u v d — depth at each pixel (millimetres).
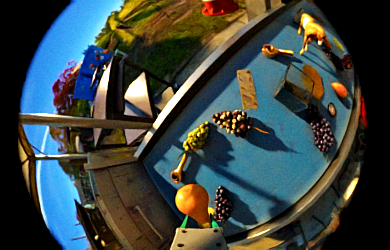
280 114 197
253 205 214
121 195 248
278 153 197
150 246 162
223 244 64
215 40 1199
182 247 64
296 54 144
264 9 196
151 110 767
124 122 275
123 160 350
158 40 1884
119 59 594
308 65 118
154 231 197
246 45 231
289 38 141
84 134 3734
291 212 131
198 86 310
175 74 1539
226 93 270
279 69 188
